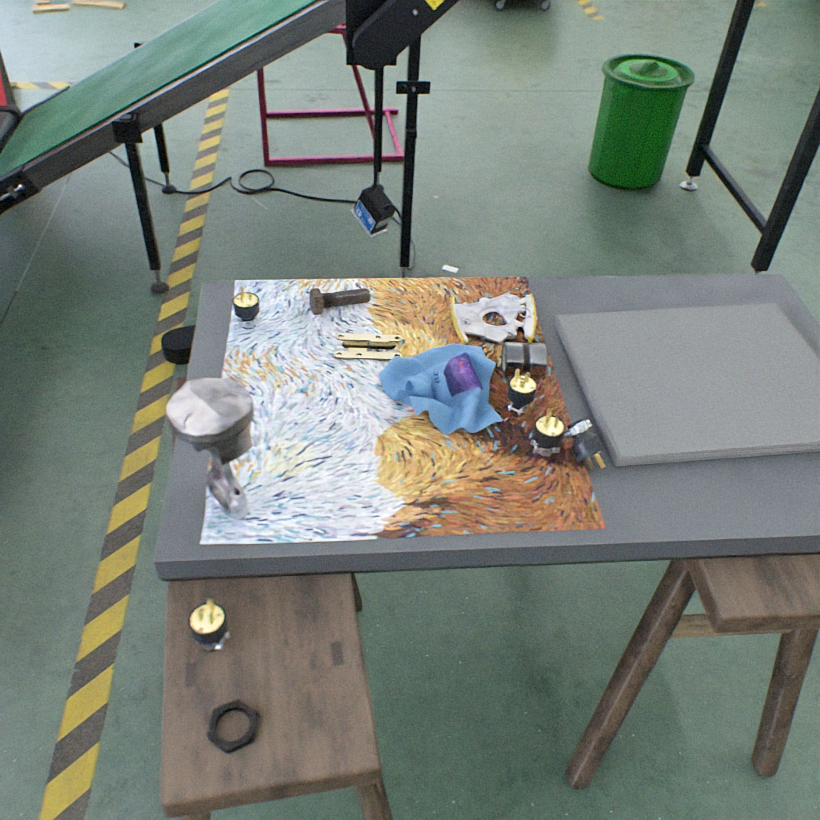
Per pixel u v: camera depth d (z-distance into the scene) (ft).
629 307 4.294
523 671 4.945
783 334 4.059
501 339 4.007
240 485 3.076
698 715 4.776
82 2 13.498
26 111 8.263
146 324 7.313
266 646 2.922
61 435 6.265
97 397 6.591
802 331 4.192
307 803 4.338
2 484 5.885
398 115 10.774
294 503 3.233
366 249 8.350
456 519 3.201
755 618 3.098
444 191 9.302
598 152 9.403
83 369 6.836
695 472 3.436
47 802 4.292
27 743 4.521
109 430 6.322
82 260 8.025
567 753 4.584
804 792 4.471
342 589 3.110
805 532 3.218
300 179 9.393
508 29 13.391
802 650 3.855
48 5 13.332
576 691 4.861
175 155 9.723
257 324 4.073
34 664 4.868
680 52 12.879
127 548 5.505
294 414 3.606
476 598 5.315
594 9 14.300
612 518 3.236
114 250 8.175
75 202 8.839
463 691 4.836
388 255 8.281
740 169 9.964
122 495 5.843
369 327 4.086
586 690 4.868
